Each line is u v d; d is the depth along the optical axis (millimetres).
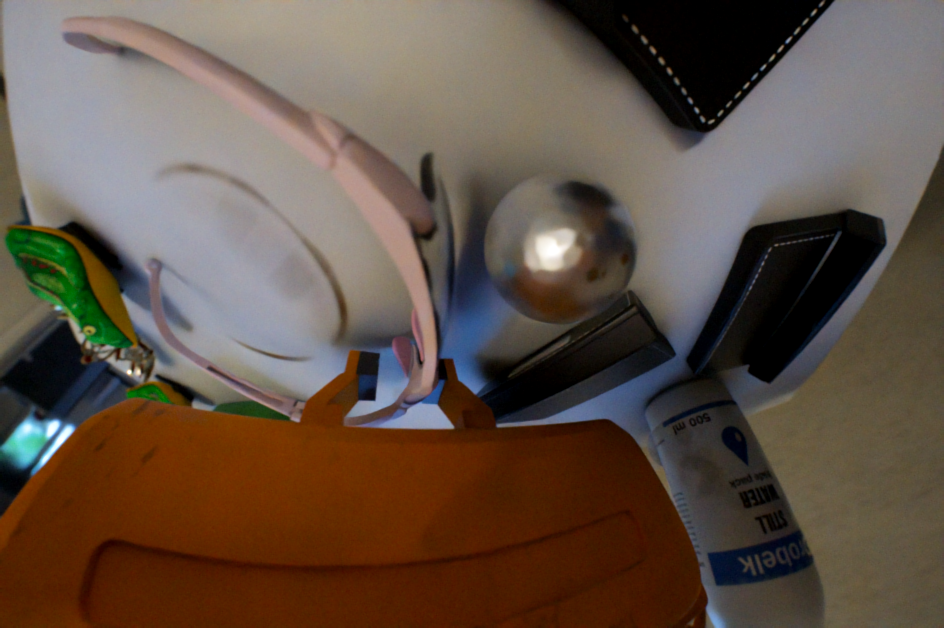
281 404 120
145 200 79
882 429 151
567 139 65
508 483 68
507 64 53
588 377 99
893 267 206
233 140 66
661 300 104
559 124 63
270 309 125
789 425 244
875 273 72
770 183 61
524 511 62
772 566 63
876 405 168
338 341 140
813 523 162
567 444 85
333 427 70
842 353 230
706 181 66
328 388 89
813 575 52
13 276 375
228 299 122
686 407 139
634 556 55
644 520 63
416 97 60
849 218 53
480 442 78
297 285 112
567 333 120
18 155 51
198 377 210
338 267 104
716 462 109
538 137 66
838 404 207
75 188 70
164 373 222
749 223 73
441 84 58
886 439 142
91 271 86
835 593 104
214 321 138
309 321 130
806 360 132
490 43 50
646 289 100
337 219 88
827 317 68
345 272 105
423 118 64
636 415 192
